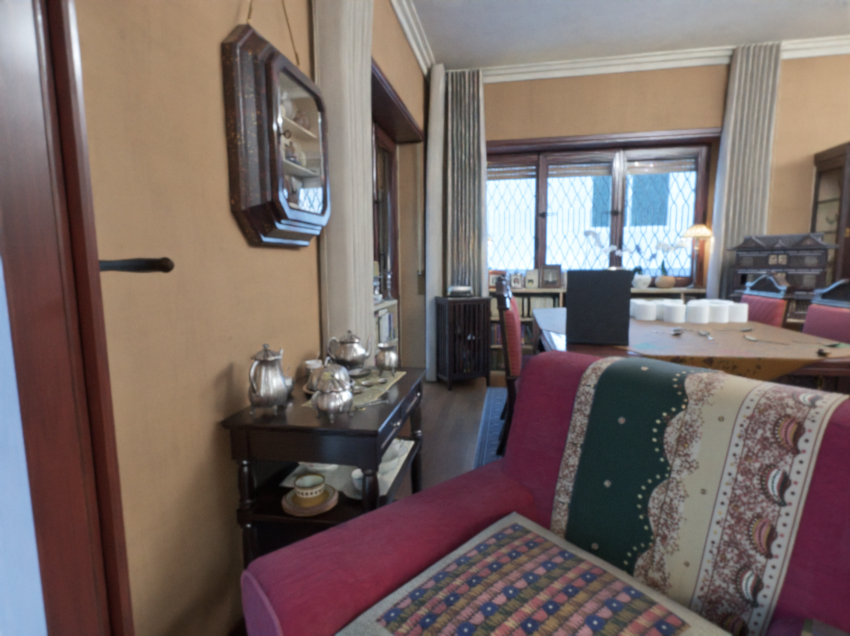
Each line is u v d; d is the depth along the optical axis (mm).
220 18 1266
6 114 420
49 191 459
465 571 779
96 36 890
